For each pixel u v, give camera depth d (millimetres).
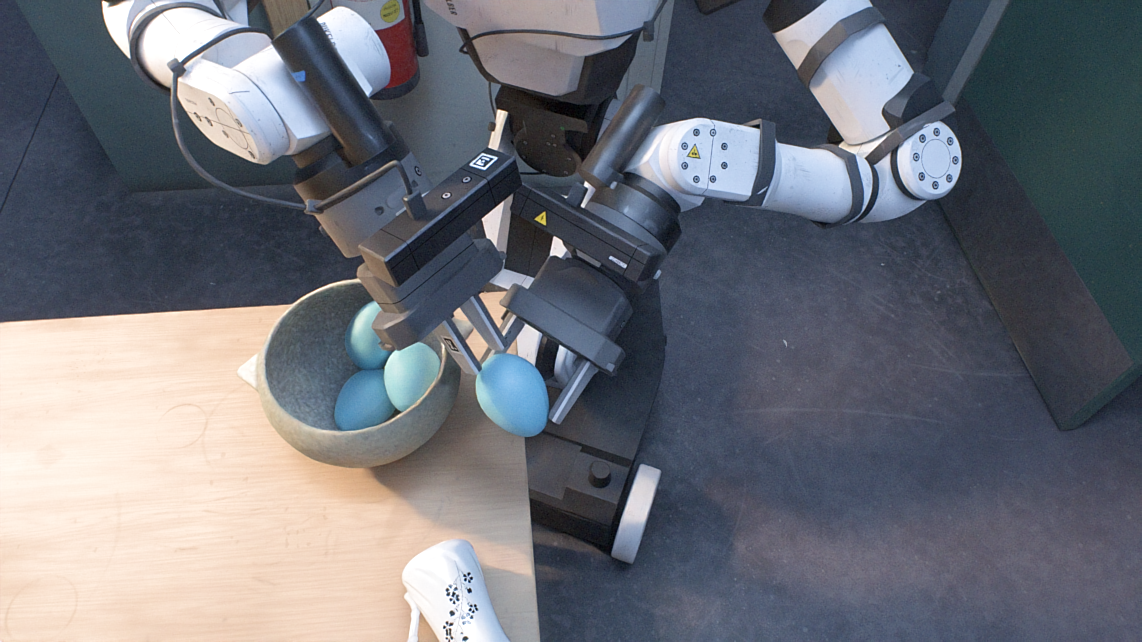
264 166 2167
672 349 1956
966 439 1839
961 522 1720
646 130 688
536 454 1570
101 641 717
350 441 705
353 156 530
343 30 548
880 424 1854
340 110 512
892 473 1782
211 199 2190
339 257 2086
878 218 789
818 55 740
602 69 884
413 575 703
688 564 1646
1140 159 1553
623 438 1622
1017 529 1714
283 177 2209
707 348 1961
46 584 745
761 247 2159
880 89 751
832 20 727
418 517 798
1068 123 1736
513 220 1174
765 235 2185
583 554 1651
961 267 2144
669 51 2649
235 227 2134
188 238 2106
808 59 754
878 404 1885
